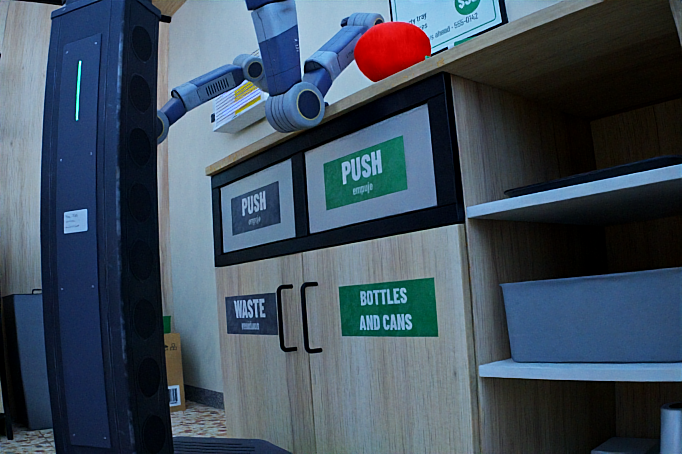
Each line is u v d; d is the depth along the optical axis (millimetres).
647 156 1178
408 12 1792
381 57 1094
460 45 898
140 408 791
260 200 1411
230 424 1534
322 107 1119
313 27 2222
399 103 1029
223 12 2844
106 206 796
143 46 872
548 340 860
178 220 3227
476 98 1000
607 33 803
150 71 891
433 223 968
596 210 950
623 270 1228
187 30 3203
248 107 2329
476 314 931
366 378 1099
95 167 803
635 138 1199
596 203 860
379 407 1070
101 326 785
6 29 2756
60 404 798
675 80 1002
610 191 746
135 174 837
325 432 1200
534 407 1013
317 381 1221
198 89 1324
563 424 1074
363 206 1115
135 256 821
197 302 3028
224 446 1079
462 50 895
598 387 1180
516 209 874
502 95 1055
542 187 881
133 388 781
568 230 1154
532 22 790
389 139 1059
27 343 2332
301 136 1267
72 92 826
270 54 1074
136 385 789
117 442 768
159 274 881
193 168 3073
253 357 1430
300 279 1268
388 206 1061
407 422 1013
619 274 764
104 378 778
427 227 980
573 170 1200
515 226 1029
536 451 1007
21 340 2315
